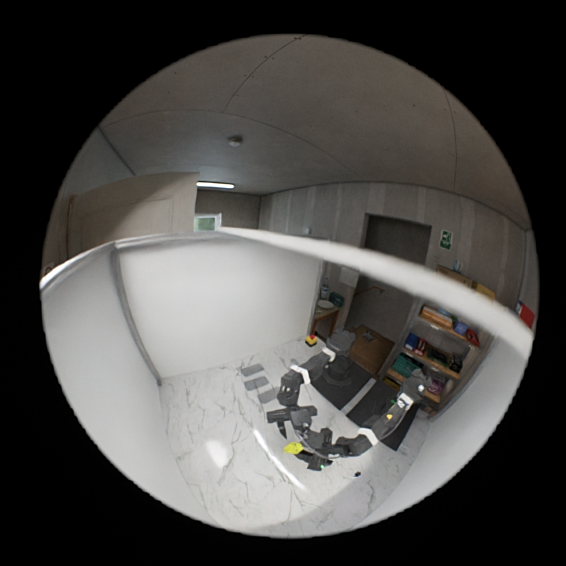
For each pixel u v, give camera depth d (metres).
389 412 0.287
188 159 1.149
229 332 0.825
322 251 0.172
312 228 2.525
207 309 0.702
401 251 2.300
